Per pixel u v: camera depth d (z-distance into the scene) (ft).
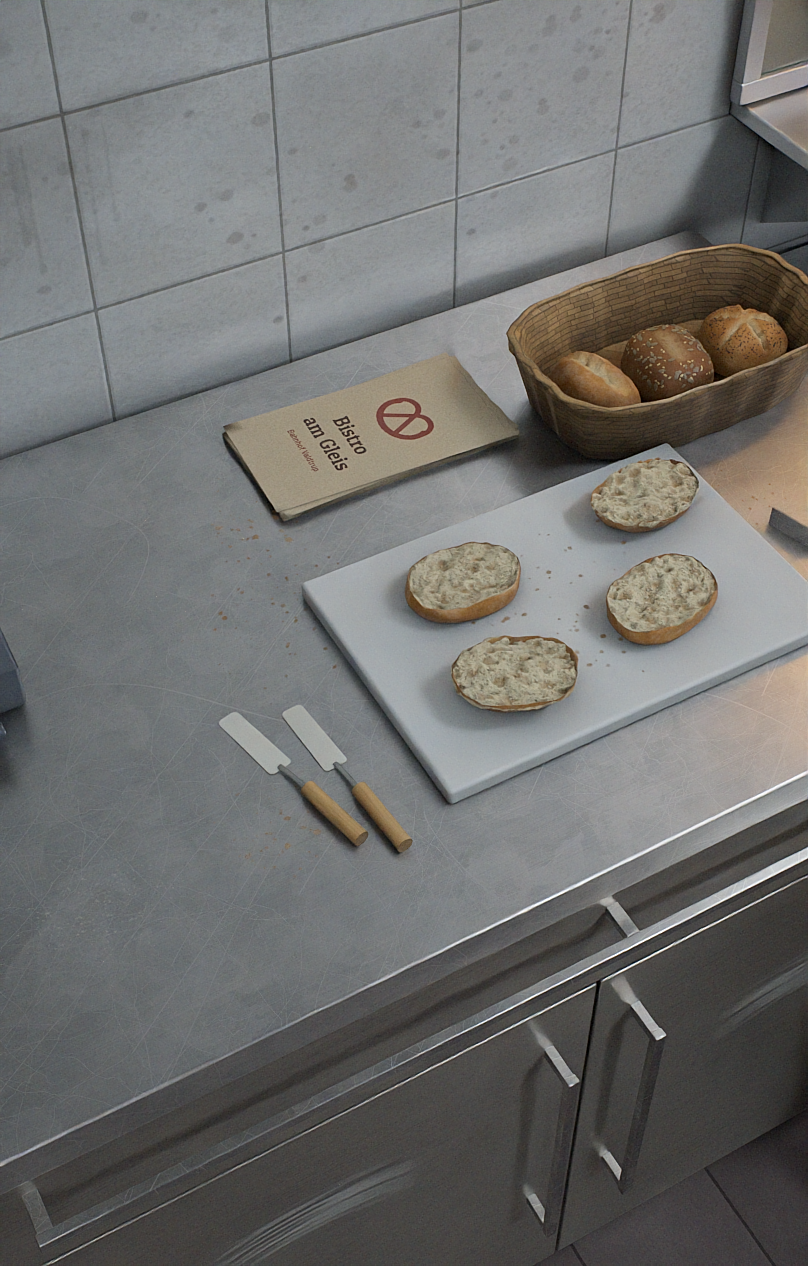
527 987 4.400
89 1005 3.815
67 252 4.844
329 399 5.304
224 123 4.823
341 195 5.210
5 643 4.326
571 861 4.094
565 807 4.210
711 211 6.119
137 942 3.933
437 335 5.594
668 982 4.865
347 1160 4.553
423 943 3.930
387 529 4.928
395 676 4.441
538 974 4.382
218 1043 3.747
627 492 4.841
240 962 3.894
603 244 5.947
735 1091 5.826
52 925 3.966
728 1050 5.511
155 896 4.023
